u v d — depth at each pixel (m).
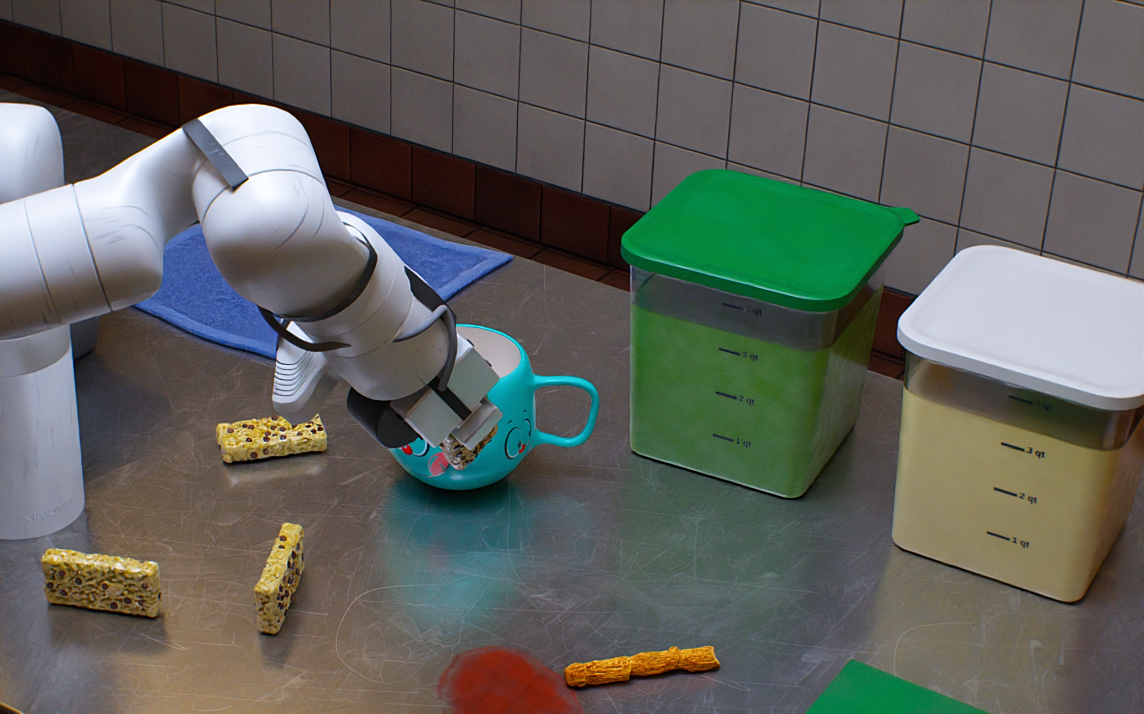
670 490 1.639
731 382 1.600
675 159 3.832
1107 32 3.274
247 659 1.427
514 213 4.086
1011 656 1.467
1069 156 3.397
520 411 1.582
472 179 4.110
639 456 1.682
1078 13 3.288
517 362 1.621
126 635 1.444
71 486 1.550
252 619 1.467
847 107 3.589
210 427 1.692
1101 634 1.495
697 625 1.484
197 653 1.430
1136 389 1.424
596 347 1.839
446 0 3.972
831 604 1.514
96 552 1.531
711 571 1.544
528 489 1.631
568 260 4.029
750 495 1.638
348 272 1.104
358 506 1.600
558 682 1.420
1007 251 1.607
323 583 1.509
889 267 3.674
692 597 1.514
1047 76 3.365
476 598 1.501
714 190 1.689
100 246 1.045
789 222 1.641
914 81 3.497
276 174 1.057
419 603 1.493
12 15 4.664
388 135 4.198
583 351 1.832
